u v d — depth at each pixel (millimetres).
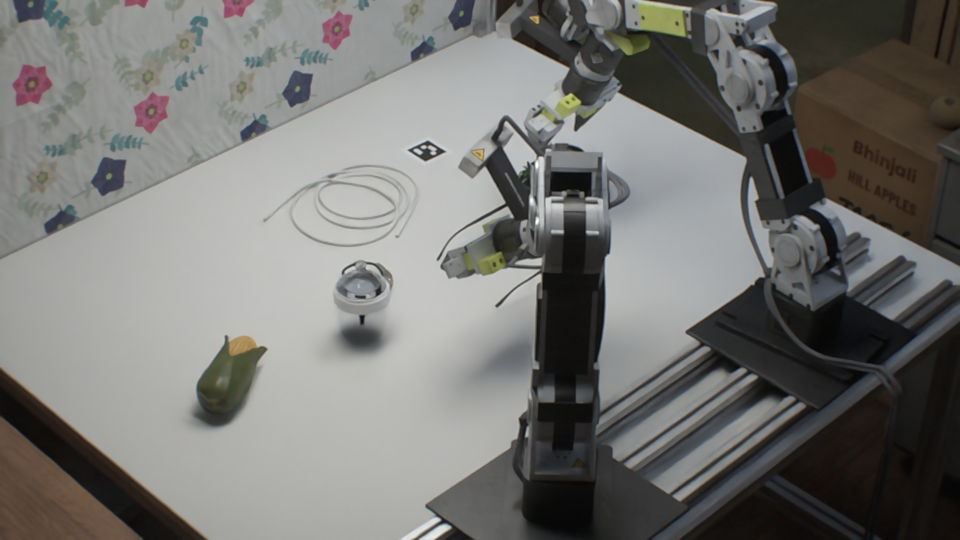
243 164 2896
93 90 2672
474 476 2273
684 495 2260
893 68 3569
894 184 3410
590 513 2189
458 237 2747
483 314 2597
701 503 2293
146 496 2304
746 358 2470
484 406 2436
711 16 2360
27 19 2529
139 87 2734
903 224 3431
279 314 2588
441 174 2883
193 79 2807
